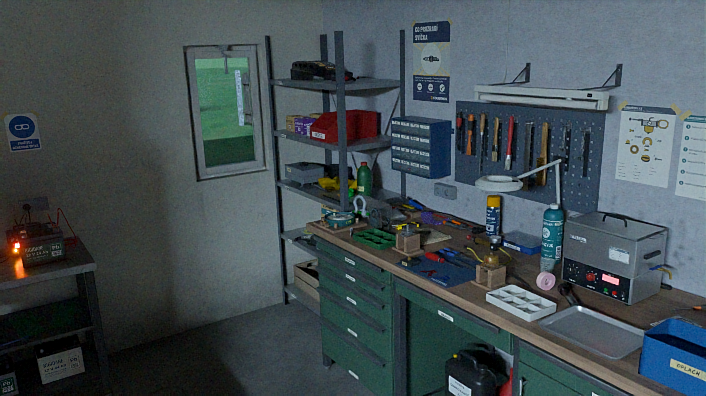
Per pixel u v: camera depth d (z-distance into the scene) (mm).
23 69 3023
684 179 2082
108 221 3418
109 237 3440
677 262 2157
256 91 3802
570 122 2413
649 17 2089
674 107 2068
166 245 3646
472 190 3001
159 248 3625
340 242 2819
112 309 3538
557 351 1795
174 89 3476
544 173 2528
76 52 3144
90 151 3285
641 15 2112
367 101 3657
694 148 2035
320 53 3982
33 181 3155
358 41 3628
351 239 2810
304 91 3972
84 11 3126
